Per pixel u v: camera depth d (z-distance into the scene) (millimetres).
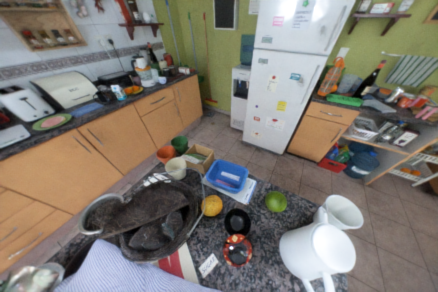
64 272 292
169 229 313
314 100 1213
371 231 1207
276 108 1407
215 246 397
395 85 1321
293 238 335
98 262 278
